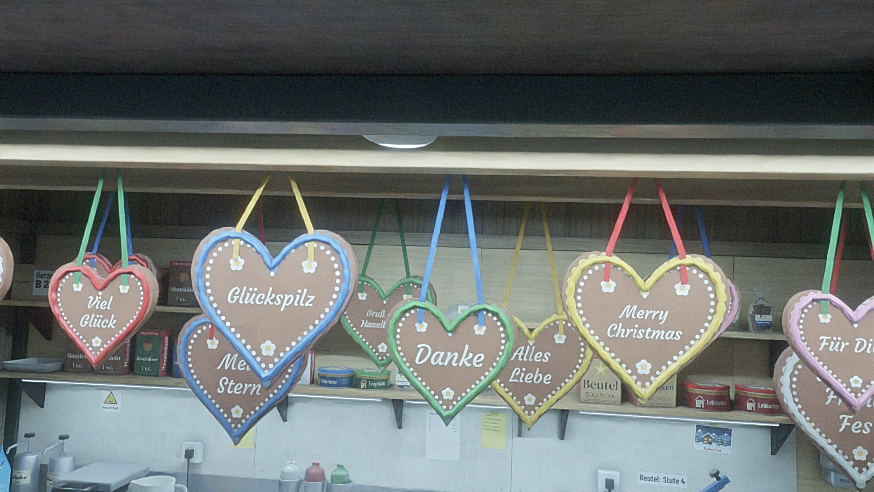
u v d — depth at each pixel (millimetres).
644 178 972
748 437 2714
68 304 897
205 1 345
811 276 2739
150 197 3144
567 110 480
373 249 2963
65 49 455
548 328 1035
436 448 2857
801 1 323
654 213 2866
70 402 3068
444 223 2971
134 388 3037
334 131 551
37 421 3080
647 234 2863
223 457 2965
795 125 464
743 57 426
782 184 949
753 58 428
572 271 821
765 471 2698
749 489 2700
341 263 854
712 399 2555
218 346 1096
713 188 959
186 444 2946
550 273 2864
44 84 528
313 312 856
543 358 1033
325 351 2955
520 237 1054
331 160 801
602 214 2892
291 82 504
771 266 2760
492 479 2821
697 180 963
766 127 473
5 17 386
